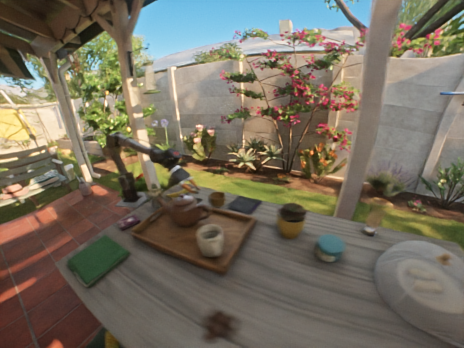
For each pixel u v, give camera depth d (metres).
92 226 1.898
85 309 1.035
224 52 2.362
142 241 0.698
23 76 1.840
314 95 2.261
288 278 0.555
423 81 1.726
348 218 1.029
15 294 1.099
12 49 1.736
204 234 0.657
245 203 0.933
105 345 0.552
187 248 0.671
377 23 0.555
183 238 0.719
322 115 2.543
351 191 0.951
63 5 1.313
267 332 0.409
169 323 0.428
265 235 0.736
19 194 1.672
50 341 0.854
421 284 0.433
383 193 2.354
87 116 3.041
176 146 4.173
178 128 3.832
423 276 0.387
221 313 0.460
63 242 1.628
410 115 1.975
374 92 0.690
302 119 2.701
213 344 0.384
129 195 1.054
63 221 1.961
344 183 0.953
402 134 2.132
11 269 1.288
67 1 1.084
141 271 0.580
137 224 0.809
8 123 3.219
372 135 0.779
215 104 3.231
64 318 0.961
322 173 2.356
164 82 3.480
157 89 3.641
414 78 1.759
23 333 0.896
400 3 0.506
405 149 2.194
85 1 1.131
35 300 1.056
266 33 2.124
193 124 3.660
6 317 0.975
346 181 0.940
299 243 0.688
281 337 0.395
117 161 0.953
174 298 0.497
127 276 0.558
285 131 2.911
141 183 1.912
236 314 0.457
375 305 0.436
